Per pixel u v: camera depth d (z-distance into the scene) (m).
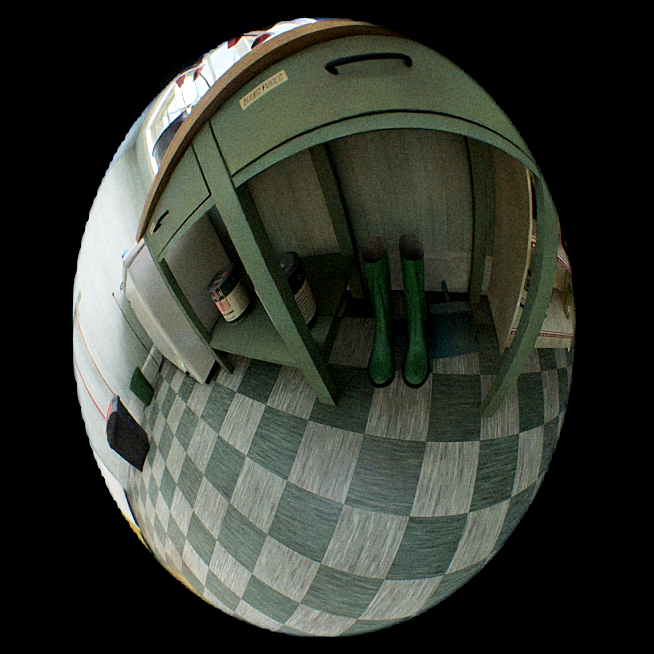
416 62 0.060
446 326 0.755
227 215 0.335
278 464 0.663
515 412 0.385
